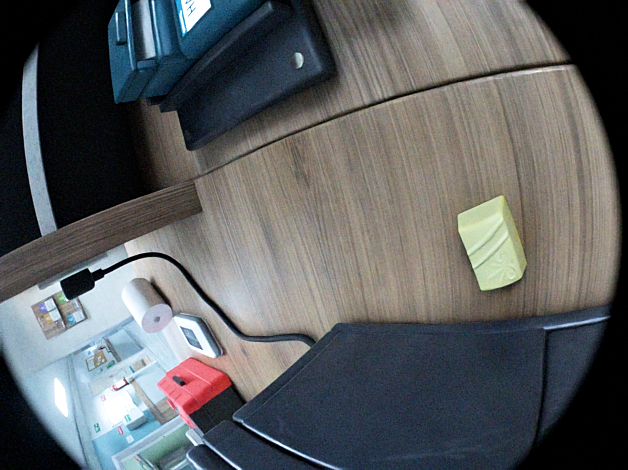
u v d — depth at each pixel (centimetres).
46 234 15.9
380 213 14.2
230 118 16.7
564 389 5.1
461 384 8.6
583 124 6.2
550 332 8.3
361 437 8.2
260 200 19.6
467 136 10.1
